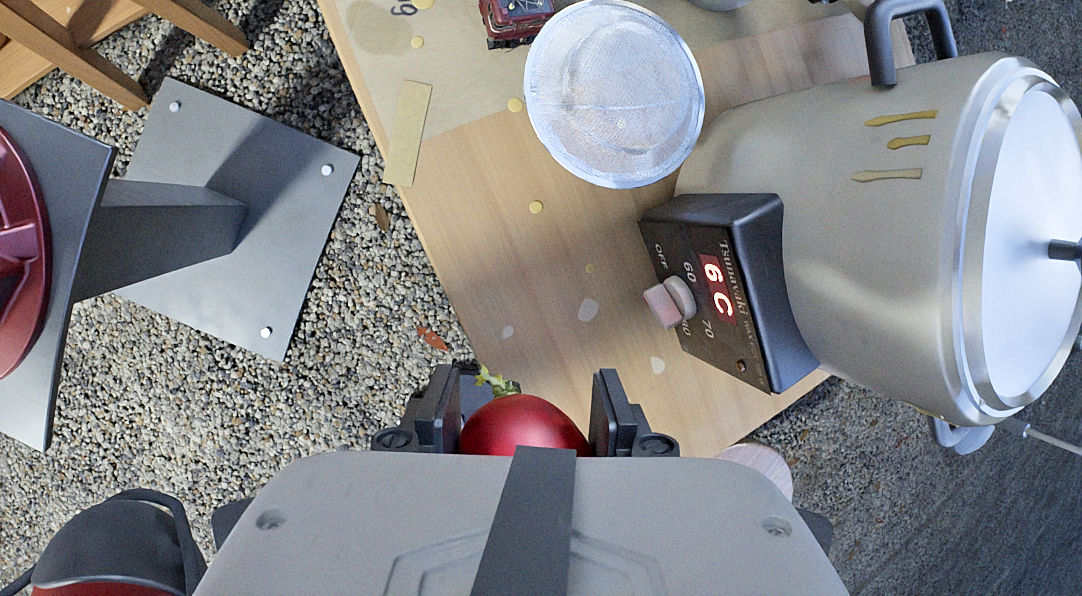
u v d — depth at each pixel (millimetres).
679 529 74
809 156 221
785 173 235
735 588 62
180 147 795
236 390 928
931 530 1823
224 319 876
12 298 240
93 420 821
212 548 945
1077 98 1758
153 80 763
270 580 58
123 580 165
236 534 67
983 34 1438
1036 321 176
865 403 1465
